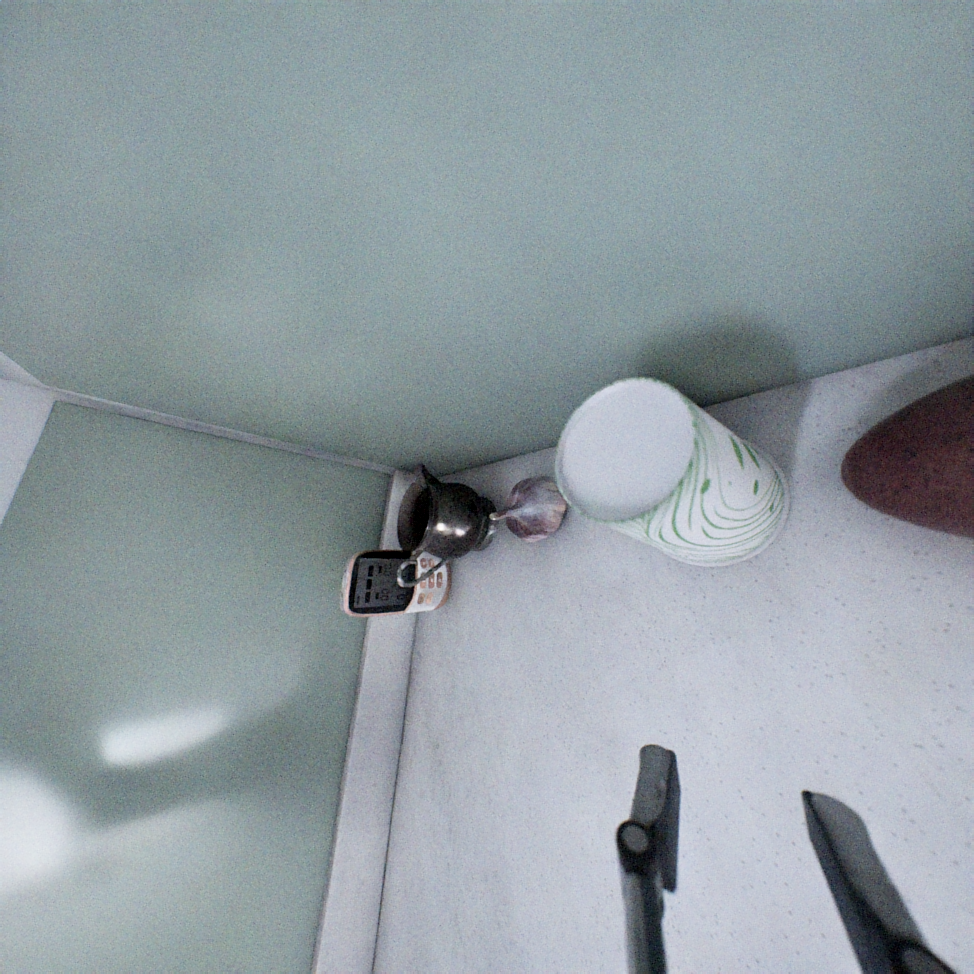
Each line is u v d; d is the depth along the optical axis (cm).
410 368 16.2
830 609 13.1
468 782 26.8
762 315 11.3
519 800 22.6
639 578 19.3
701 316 11.5
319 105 6.5
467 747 27.8
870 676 11.9
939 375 12.1
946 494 8.8
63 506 22.4
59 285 12.1
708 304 11.0
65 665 21.7
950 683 10.6
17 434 21.7
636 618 19.0
